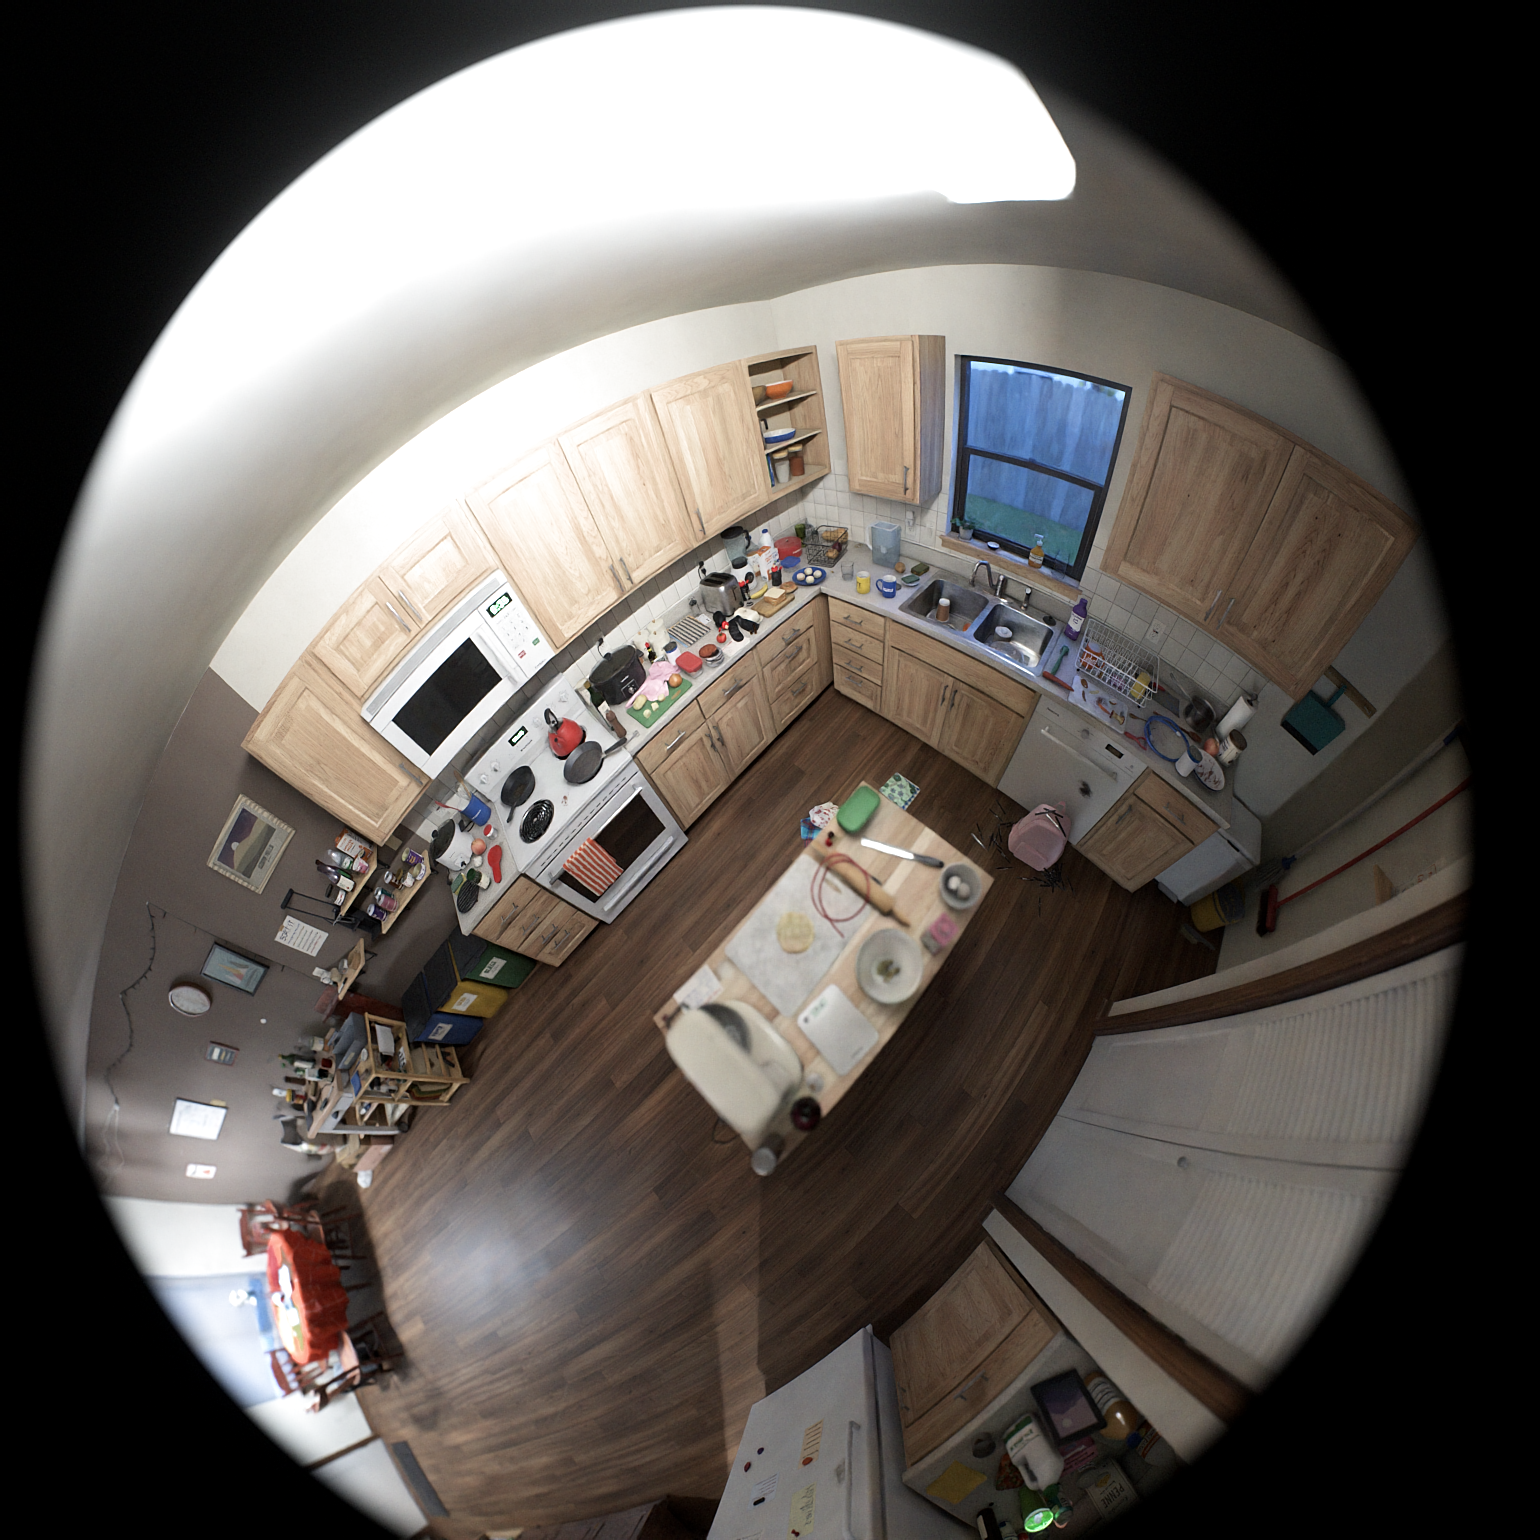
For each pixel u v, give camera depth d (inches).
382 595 34.09
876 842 48.66
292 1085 52.21
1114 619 49.73
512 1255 55.06
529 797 70.77
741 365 48.07
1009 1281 27.92
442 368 18.05
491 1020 87.69
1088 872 68.47
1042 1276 23.60
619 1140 67.46
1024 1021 59.97
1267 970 19.07
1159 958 54.06
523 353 27.88
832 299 41.65
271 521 14.81
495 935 66.20
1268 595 18.31
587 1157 66.42
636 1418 32.04
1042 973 62.90
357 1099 51.12
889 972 40.10
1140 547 32.11
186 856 24.07
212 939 30.53
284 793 38.87
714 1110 67.45
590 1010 83.59
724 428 54.48
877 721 103.16
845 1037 38.25
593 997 85.04
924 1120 57.29
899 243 19.39
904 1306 39.89
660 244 14.72
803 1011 41.37
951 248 18.84
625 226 10.56
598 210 7.90
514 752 71.58
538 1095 75.34
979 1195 47.17
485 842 68.50
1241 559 19.63
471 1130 72.83
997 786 79.60
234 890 33.85
